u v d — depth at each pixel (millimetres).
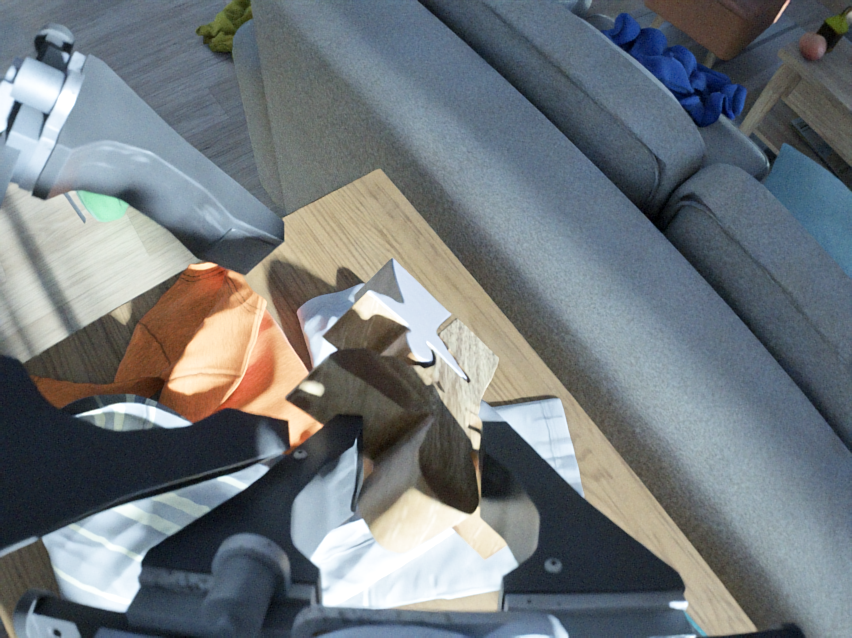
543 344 577
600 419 557
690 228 576
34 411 108
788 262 508
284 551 126
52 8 1774
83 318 1287
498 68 687
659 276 533
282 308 523
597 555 126
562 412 504
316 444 172
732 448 464
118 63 1665
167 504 422
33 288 1306
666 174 578
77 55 156
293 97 808
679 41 1986
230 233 183
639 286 526
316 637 90
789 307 517
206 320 482
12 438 102
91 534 393
